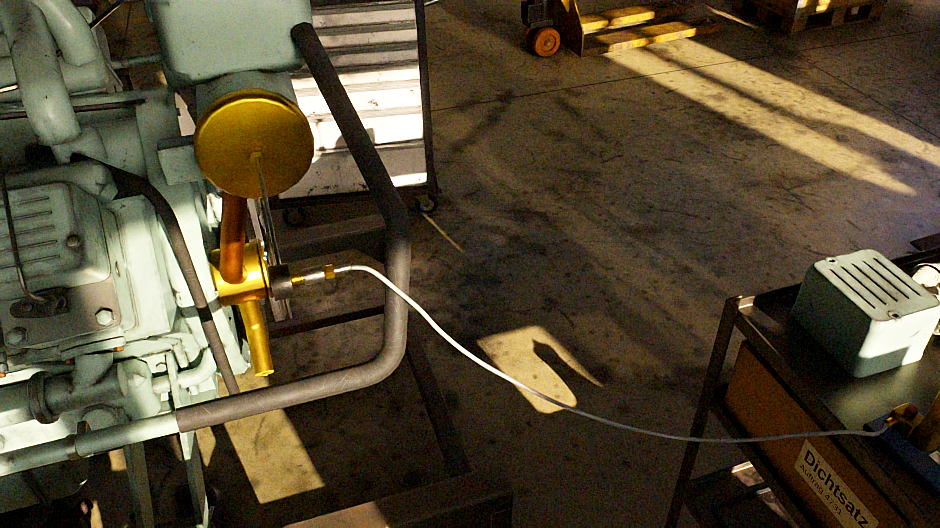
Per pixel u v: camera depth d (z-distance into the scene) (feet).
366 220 7.431
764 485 4.859
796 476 3.647
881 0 15.841
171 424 3.027
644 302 8.792
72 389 3.502
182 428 3.035
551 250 9.649
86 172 3.562
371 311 8.094
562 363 8.025
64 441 2.941
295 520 6.555
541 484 6.802
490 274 9.280
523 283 9.124
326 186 9.664
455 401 7.627
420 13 8.408
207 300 4.197
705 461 6.960
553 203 10.532
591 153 11.646
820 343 3.612
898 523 3.030
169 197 4.156
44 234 3.129
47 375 3.554
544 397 3.271
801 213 10.202
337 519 4.732
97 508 6.684
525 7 14.397
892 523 3.064
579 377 7.855
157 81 14.272
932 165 11.157
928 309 3.310
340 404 7.628
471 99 13.289
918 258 4.124
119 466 7.054
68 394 3.495
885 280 3.477
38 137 3.648
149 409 4.586
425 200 10.196
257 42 3.384
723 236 9.813
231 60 3.395
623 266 9.349
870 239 9.689
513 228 10.063
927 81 13.550
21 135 4.793
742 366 3.896
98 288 3.469
